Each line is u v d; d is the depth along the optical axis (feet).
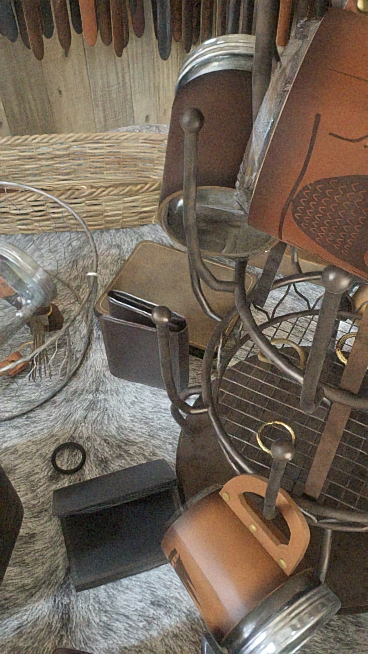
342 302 2.004
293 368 1.190
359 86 0.606
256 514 1.530
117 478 1.845
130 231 2.690
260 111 0.827
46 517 1.931
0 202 2.512
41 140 2.716
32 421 2.135
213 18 6.628
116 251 2.619
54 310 2.403
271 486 1.155
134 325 1.940
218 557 1.440
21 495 1.975
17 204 2.783
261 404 2.109
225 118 1.197
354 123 0.607
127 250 2.622
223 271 2.477
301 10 6.431
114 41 5.600
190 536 1.488
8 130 6.294
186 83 1.287
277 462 1.070
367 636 1.719
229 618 1.388
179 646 1.709
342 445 2.014
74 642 1.717
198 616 1.754
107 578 1.782
